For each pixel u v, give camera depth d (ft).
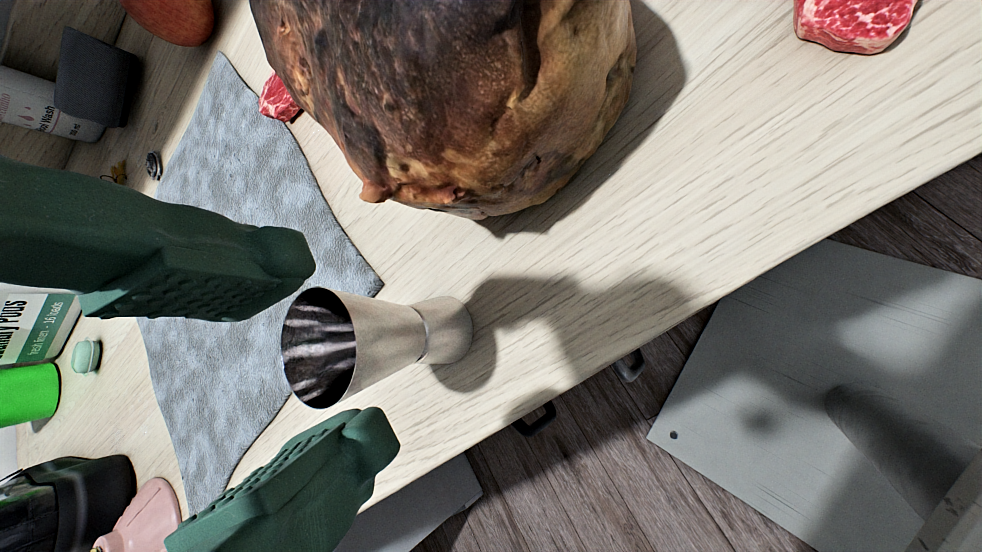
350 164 0.472
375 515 3.092
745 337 2.894
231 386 1.041
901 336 2.491
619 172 0.546
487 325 0.647
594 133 0.503
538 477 3.746
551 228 0.596
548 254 0.596
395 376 0.751
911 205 2.533
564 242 0.584
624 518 3.318
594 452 3.479
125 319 1.486
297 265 0.344
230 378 1.047
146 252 0.250
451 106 0.379
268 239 0.333
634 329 0.524
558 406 3.678
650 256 0.518
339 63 0.413
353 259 0.807
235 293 0.318
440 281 0.704
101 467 1.336
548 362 0.587
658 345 3.246
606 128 0.526
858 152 0.417
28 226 0.204
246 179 1.058
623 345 0.531
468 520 4.138
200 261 0.273
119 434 1.442
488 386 0.640
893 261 2.524
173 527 1.144
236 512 0.231
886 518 2.500
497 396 0.630
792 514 2.718
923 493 1.484
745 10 0.478
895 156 0.404
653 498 3.207
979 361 2.342
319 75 0.440
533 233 0.611
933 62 0.396
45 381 1.763
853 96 0.422
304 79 0.467
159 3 1.089
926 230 2.496
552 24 0.349
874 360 2.544
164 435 1.261
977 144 0.379
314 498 0.263
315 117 0.489
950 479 1.422
